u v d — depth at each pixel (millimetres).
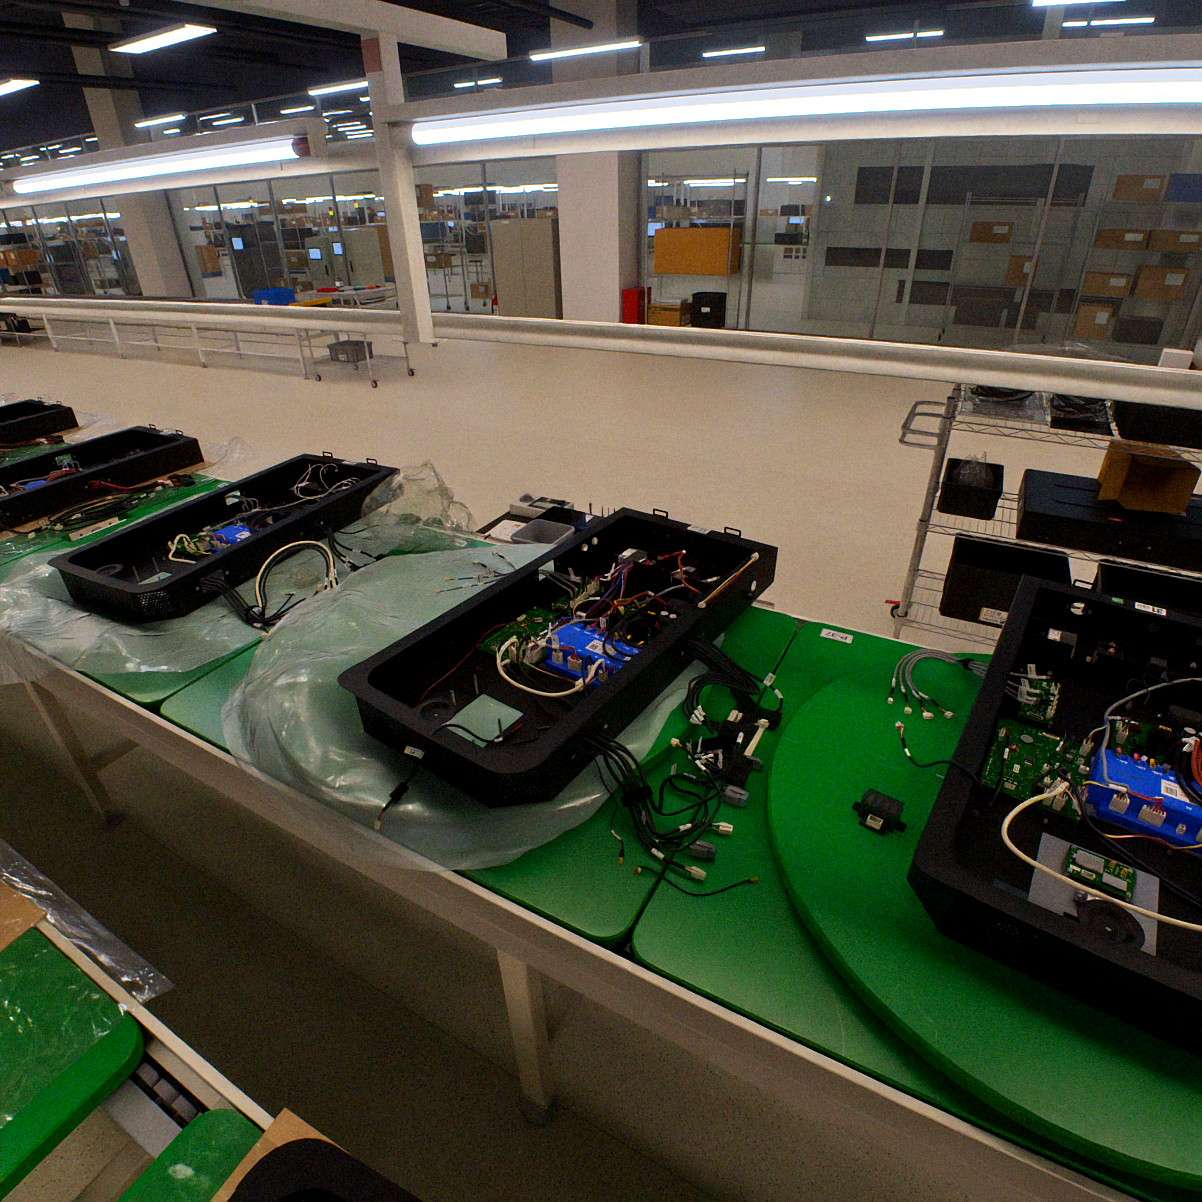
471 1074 1518
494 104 914
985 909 828
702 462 4923
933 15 6534
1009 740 1156
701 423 5744
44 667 1511
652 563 1705
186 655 1543
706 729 1313
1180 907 900
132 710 1419
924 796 1096
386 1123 1434
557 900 1002
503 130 937
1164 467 2302
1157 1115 692
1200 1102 698
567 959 979
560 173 8743
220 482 2560
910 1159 803
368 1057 1552
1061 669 1346
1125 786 999
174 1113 796
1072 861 907
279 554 1853
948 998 816
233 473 5024
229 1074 1520
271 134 1116
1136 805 1014
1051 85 643
